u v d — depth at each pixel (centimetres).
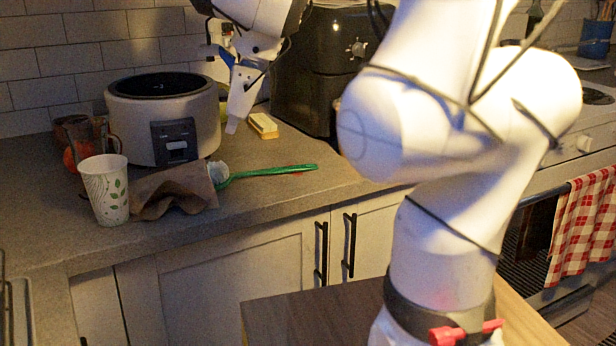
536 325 66.8
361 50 110.8
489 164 44.4
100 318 87.6
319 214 104.8
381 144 38.0
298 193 96.3
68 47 121.3
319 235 107.1
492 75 40.8
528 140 43.5
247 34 83.3
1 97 117.9
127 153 103.6
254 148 116.9
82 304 84.8
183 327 98.7
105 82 128.6
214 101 107.3
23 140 120.1
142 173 103.8
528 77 42.7
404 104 37.3
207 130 106.4
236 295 102.6
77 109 127.6
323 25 109.1
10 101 119.2
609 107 146.7
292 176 103.2
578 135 139.0
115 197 82.0
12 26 113.7
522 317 68.3
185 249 91.2
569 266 153.4
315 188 98.3
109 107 102.1
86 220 86.3
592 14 205.3
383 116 37.6
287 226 101.6
